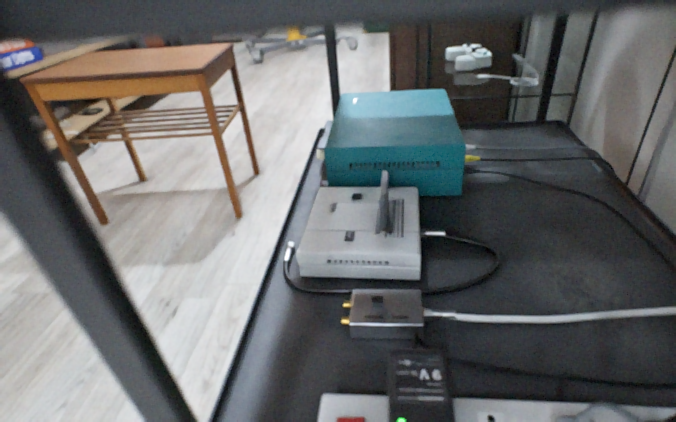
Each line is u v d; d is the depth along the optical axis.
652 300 0.409
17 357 0.917
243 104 1.429
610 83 0.804
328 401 0.305
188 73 1.065
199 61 1.128
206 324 0.960
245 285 1.065
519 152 0.704
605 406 0.227
